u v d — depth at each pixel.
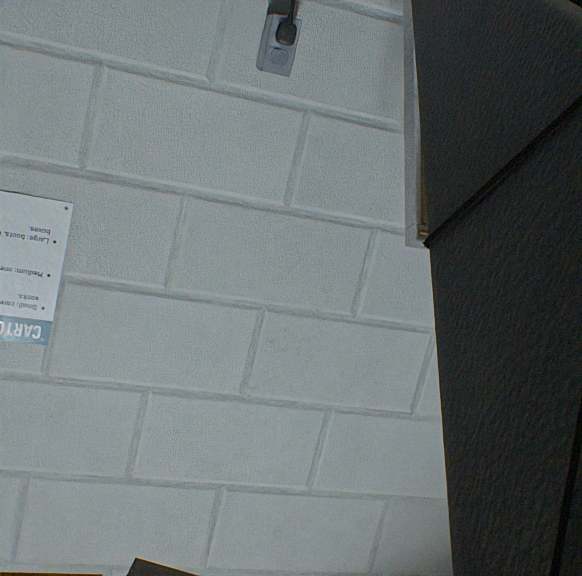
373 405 2.091
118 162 1.757
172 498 2.000
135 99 1.734
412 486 2.190
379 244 1.979
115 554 1.996
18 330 1.787
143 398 1.912
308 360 2.006
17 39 1.640
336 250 1.952
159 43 1.718
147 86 1.734
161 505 1.997
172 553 2.039
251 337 1.949
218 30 1.745
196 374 1.934
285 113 1.832
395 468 2.160
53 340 1.818
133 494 1.968
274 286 1.931
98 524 1.963
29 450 1.868
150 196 1.795
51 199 1.736
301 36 1.797
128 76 1.718
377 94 1.880
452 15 0.057
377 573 2.232
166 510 2.004
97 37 1.681
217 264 1.878
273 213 1.884
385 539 2.210
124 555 2.004
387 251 1.990
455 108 0.050
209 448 1.993
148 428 1.935
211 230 1.854
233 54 1.766
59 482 1.908
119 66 1.708
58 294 1.794
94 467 1.922
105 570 2.000
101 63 1.696
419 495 2.204
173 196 1.809
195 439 1.976
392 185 1.949
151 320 1.869
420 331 2.074
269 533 2.103
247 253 1.892
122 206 1.784
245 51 1.772
